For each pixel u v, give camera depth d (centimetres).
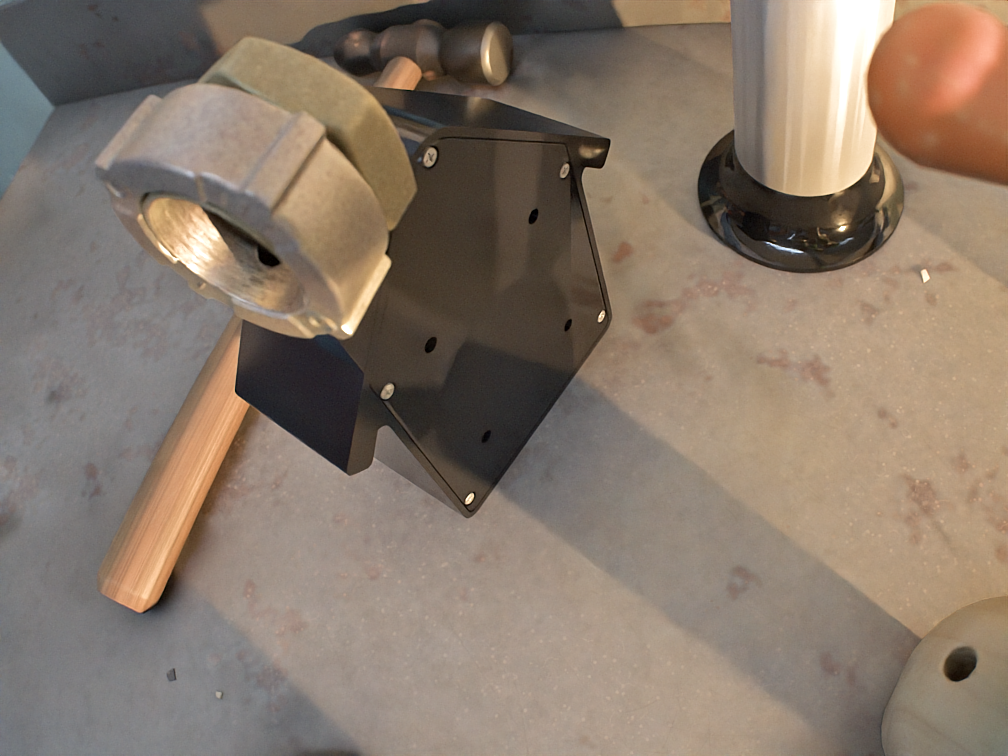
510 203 22.4
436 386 23.5
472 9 40.9
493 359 25.5
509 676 26.4
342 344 19.3
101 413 36.2
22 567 33.1
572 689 25.7
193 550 31.5
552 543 28.3
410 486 30.6
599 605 26.8
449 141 19.1
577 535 28.2
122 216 15.3
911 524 25.5
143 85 48.8
